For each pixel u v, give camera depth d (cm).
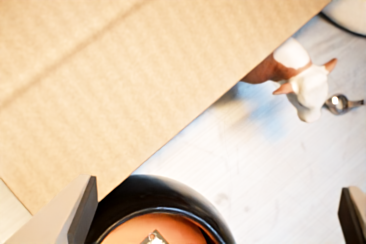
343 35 38.9
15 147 19.8
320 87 29.8
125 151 21.6
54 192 20.9
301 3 23.0
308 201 38.3
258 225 37.6
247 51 22.6
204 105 22.4
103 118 20.8
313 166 38.4
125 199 30.1
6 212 34.4
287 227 38.0
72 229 15.4
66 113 20.2
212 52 21.9
